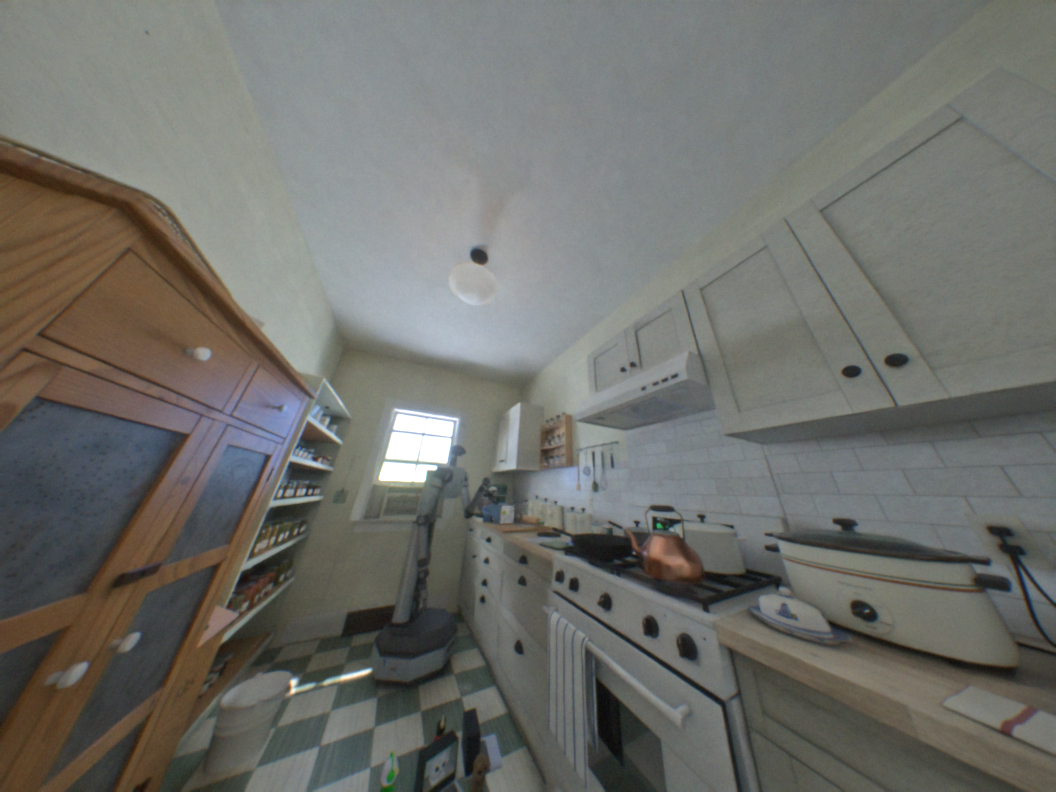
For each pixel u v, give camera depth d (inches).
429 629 67.82
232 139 39.53
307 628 79.23
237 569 48.00
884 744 15.71
